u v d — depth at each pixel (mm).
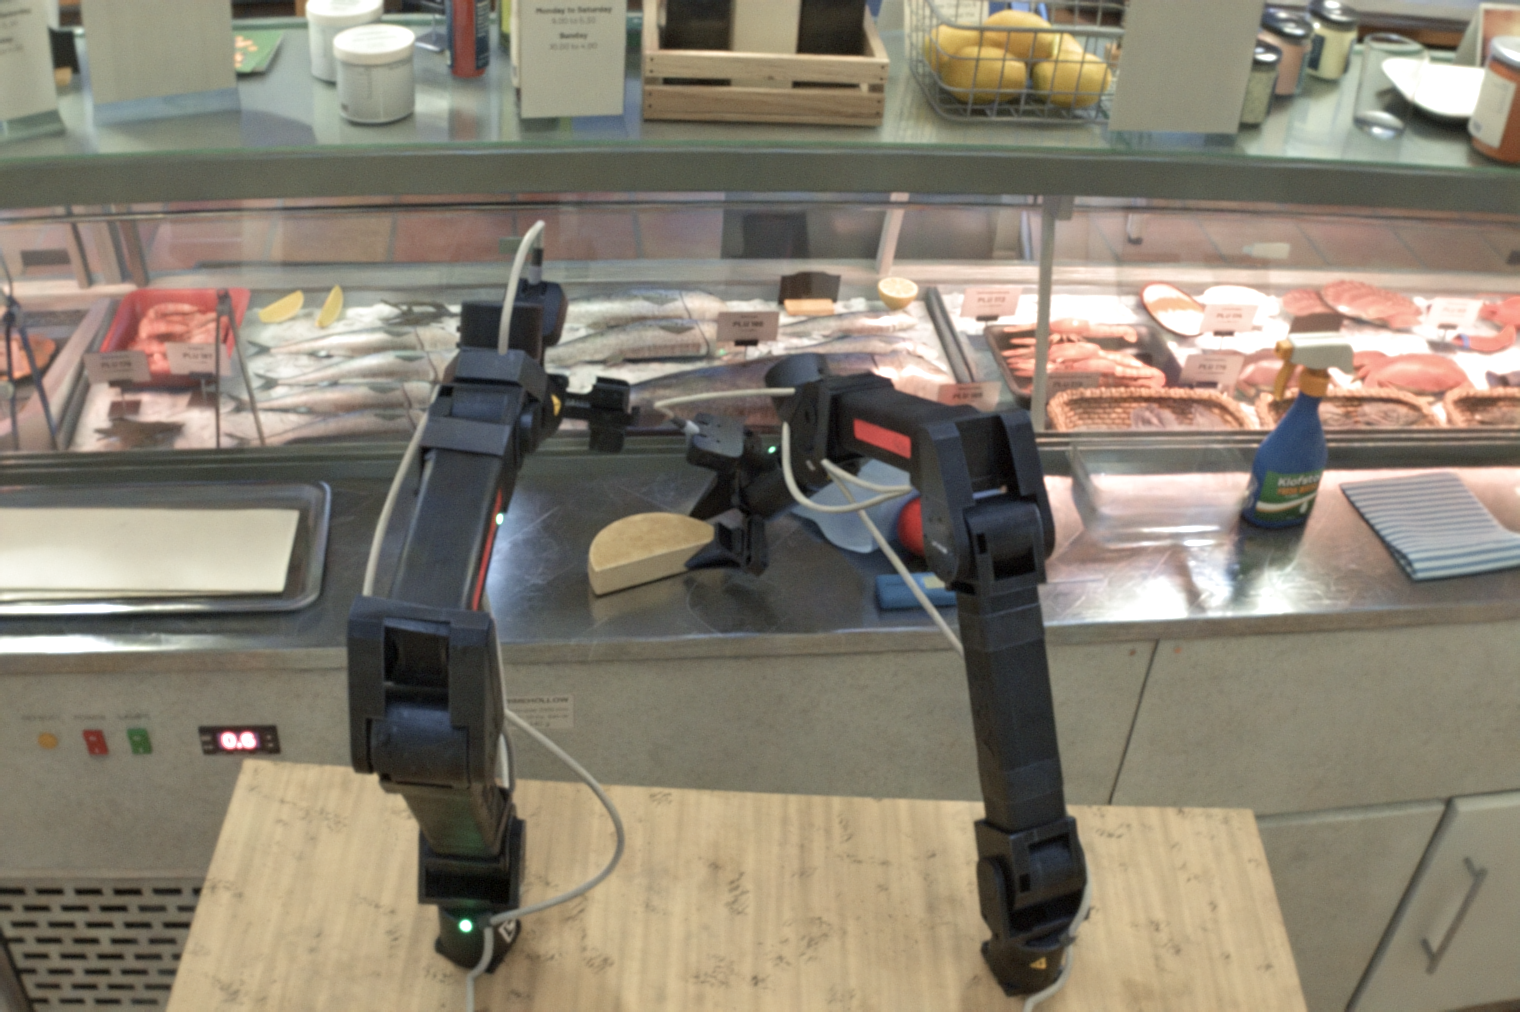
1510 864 1924
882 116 1622
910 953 1313
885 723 1629
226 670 1483
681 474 1716
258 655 1462
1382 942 2011
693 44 1607
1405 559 1677
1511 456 1864
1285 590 1624
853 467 1487
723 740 1615
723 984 1277
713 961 1295
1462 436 1857
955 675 1601
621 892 1347
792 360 1506
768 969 1292
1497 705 1749
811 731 1622
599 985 1268
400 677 996
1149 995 1288
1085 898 1256
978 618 1216
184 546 1550
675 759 1623
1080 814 1450
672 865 1375
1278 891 1886
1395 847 1870
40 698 1477
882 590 1559
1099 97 1655
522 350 1205
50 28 1599
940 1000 1276
